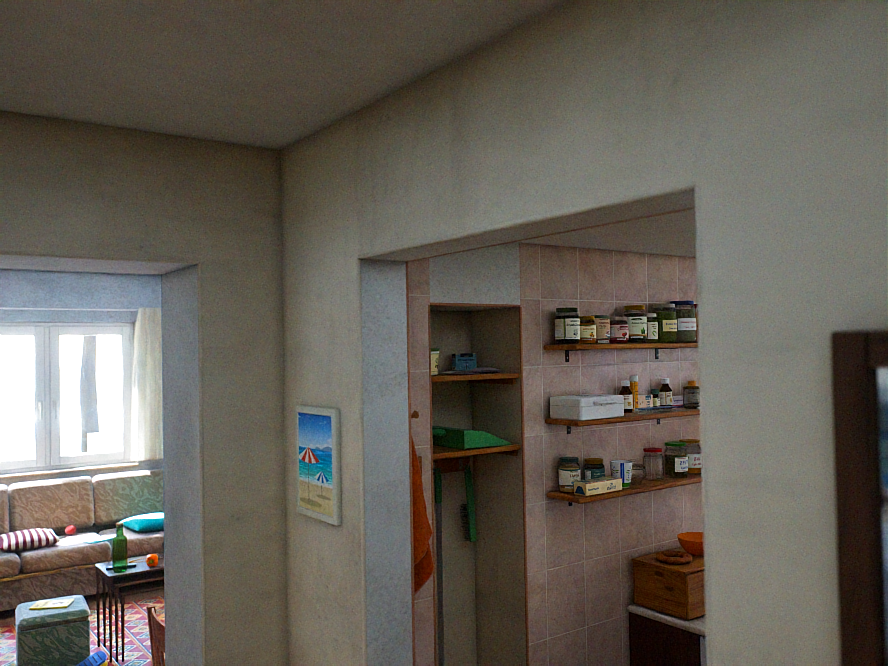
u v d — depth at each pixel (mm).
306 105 1942
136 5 1372
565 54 1393
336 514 2051
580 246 3045
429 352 2652
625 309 3140
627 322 3121
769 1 1077
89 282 6752
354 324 2003
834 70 1005
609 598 3120
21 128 1961
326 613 2130
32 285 6498
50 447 6609
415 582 2162
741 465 1113
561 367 3005
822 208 1018
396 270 2053
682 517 3393
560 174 1404
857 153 981
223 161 2259
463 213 1634
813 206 1027
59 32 1480
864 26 974
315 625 2183
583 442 3061
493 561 3021
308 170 2211
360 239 1977
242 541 2259
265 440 2308
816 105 1024
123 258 2091
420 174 1761
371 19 1448
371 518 1989
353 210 2006
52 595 5820
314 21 1452
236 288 2270
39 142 1984
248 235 2296
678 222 2502
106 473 6788
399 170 1831
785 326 1059
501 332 2980
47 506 6344
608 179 1313
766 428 1082
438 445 2891
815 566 1026
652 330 3172
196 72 1702
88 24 1446
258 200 2317
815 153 1025
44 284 6550
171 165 2173
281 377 2343
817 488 1024
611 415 2915
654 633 3076
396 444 2038
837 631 1003
